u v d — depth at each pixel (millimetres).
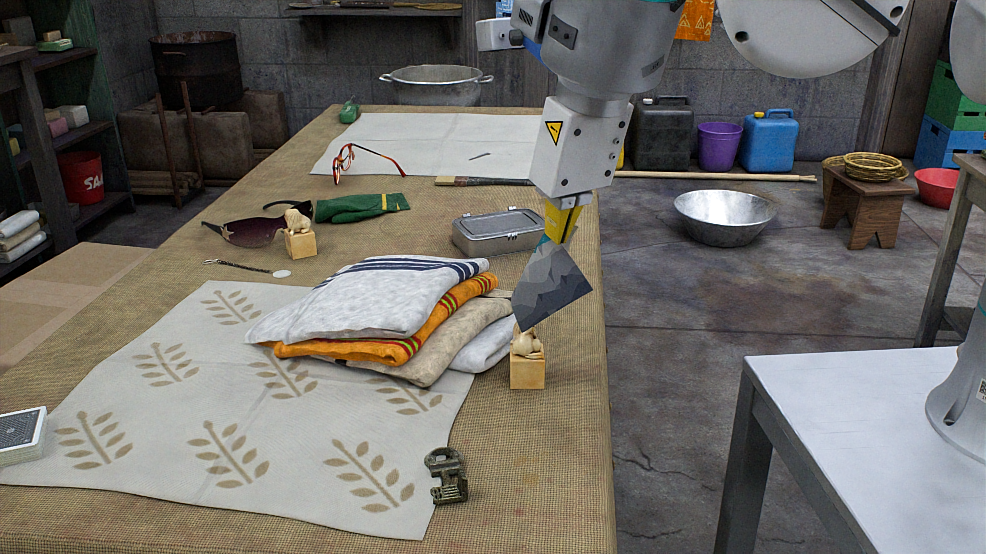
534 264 747
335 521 630
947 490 658
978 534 613
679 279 2864
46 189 2636
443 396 788
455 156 1530
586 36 563
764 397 802
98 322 933
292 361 850
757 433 858
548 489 665
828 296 2736
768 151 3915
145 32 4051
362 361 817
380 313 814
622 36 556
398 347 787
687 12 3681
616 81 577
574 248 1127
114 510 645
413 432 735
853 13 415
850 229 3290
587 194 687
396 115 1824
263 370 834
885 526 621
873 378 813
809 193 3699
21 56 2428
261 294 995
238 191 1356
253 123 4177
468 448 717
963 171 2133
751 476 885
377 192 1346
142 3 4013
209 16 4113
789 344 2443
